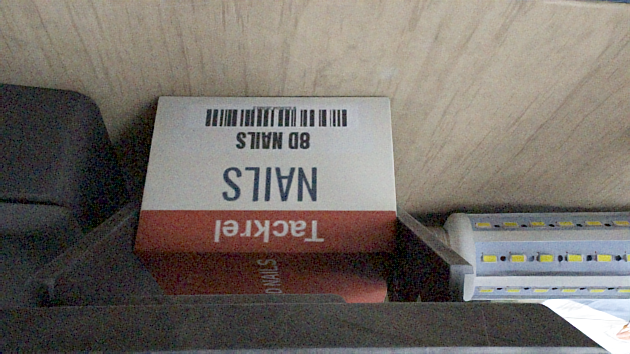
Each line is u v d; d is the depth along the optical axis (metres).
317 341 0.082
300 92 0.181
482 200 0.245
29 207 0.219
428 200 0.246
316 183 0.167
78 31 0.159
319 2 0.148
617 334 4.771
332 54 0.165
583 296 0.246
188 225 0.162
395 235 0.159
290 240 0.159
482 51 0.164
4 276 0.261
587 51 0.164
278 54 0.166
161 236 0.160
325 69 0.171
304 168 0.170
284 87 0.179
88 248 0.123
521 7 0.149
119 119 0.195
